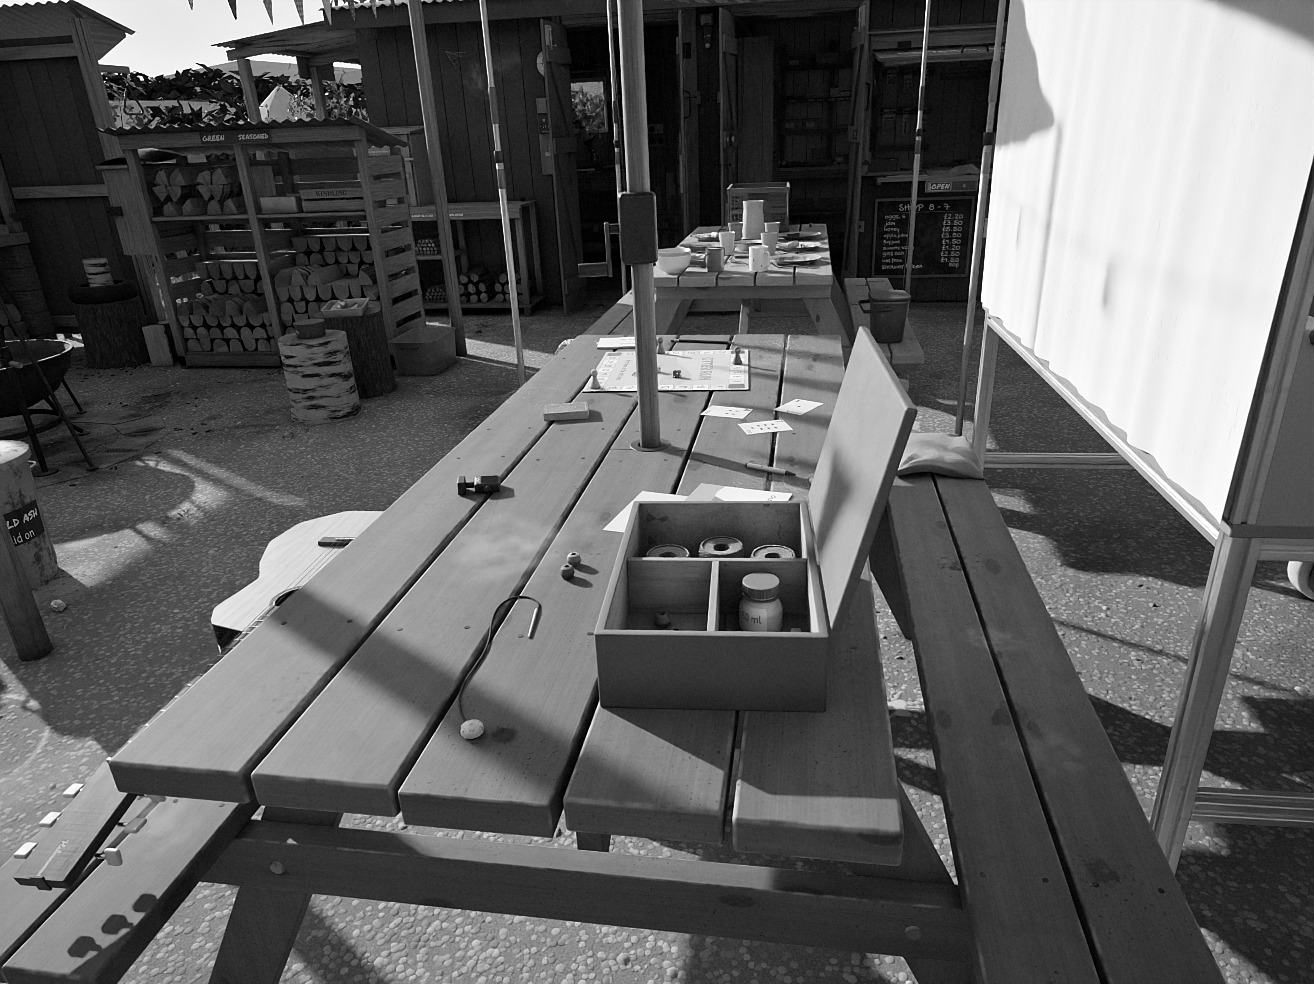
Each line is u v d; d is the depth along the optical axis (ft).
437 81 20.962
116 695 7.194
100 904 3.387
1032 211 7.106
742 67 22.806
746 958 4.699
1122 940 3.068
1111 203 5.435
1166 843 4.768
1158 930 3.100
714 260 11.027
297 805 2.591
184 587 8.919
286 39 21.473
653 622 3.241
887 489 2.422
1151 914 3.163
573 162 20.918
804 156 28.007
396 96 21.252
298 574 5.270
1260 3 3.773
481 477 4.578
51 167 18.413
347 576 3.721
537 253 22.021
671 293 11.762
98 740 6.653
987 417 9.298
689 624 3.218
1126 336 5.126
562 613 3.366
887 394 2.573
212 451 12.875
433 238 21.593
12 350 13.649
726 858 5.346
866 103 19.651
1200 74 4.261
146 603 8.635
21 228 18.592
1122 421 5.214
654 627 3.208
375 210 15.890
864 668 2.951
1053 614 7.802
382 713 2.822
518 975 4.656
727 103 19.250
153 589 8.904
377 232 16.000
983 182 9.611
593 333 12.634
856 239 19.496
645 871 3.594
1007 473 10.910
